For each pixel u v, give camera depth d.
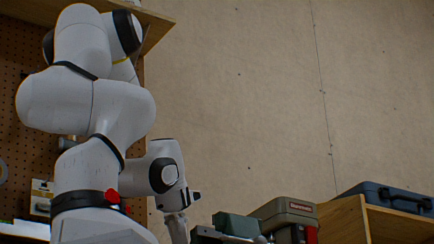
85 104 1.502
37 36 2.694
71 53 1.583
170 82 2.970
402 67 3.799
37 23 2.711
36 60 2.651
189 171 2.840
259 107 3.166
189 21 3.160
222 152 2.962
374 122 3.512
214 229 1.902
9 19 2.662
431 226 3.036
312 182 3.148
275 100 3.233
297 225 2.493
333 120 3.371
